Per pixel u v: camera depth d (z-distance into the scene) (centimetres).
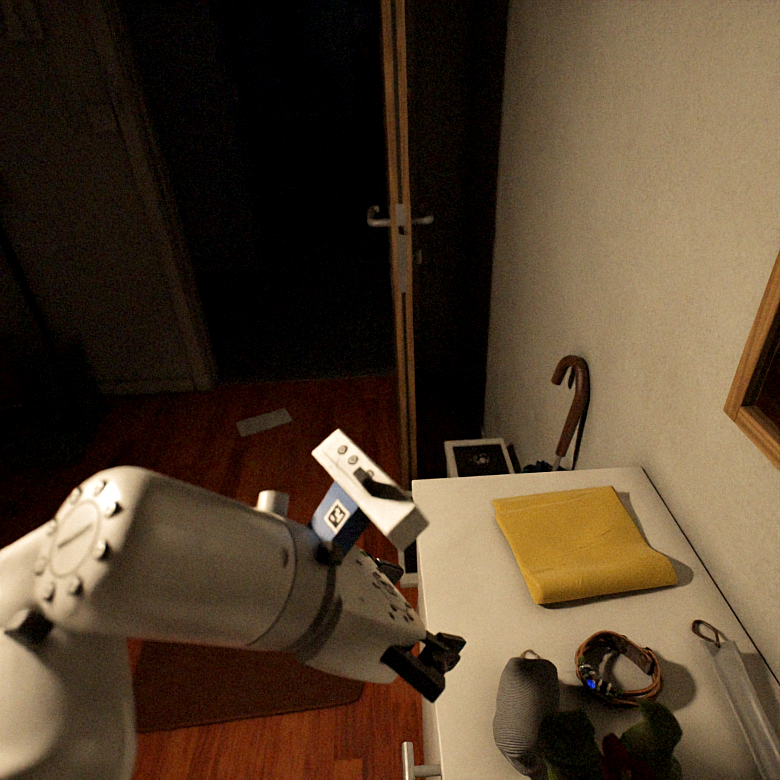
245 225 367.6
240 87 349.6
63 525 26.5
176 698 144.7
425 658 40.7
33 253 227.2
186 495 27.5
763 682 57.4
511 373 166.0
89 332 247.1
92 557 24.3
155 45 314.0
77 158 208.8
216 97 327.2
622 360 88.5
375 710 140.6
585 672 56.2
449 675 58.9
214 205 361.3
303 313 328.9
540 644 61.3
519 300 151.3
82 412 240.6
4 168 209.9
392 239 138.0
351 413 244.3
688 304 68.9
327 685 145.3
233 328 316.6
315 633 33.5
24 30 183.7
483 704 56.4
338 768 130.6
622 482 81.1
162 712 142.1
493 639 62.0
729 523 63.6
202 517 27.3
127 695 27.3
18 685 24.6
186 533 26.1
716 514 65.9
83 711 24.7
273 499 35.7
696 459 69.3
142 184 213.1
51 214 219.3
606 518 74.2
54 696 24.6
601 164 92.5
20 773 22.2
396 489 33.6
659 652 60.2
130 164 210.6
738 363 60.1
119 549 24.0
